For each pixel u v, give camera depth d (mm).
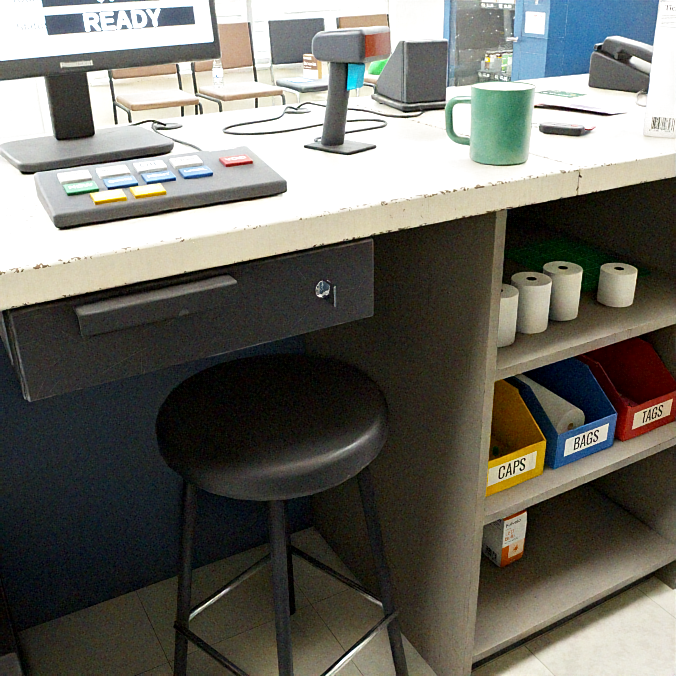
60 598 1576
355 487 1579
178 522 1649
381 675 1451
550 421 1329
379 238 1272
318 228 846
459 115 1339
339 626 1562
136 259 759
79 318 736
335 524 1719
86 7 1054
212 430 1069
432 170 997
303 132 1231
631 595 1617
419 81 1360
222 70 4943
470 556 1247
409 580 1460
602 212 1568
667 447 1427
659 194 1435
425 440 1290
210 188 866
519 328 1235
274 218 826
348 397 1142
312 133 1222
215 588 1664
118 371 804
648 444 1409
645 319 1272
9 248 758
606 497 1743
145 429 1528
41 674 1461
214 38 1161
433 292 1169
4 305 714
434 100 1385
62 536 1525
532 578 1521
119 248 750
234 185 876
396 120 1307
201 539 1696
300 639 1533
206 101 5249
